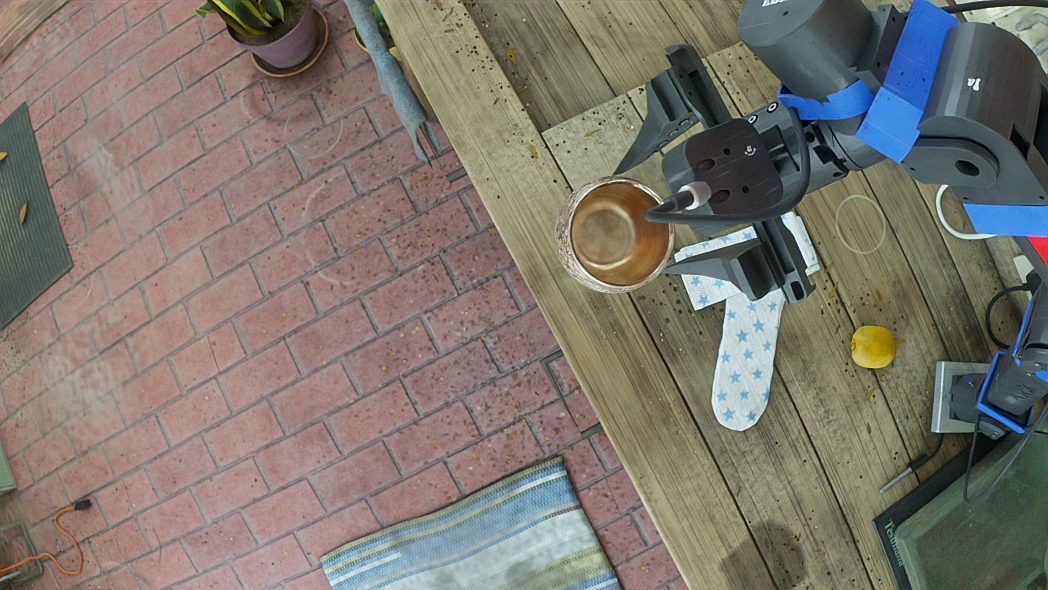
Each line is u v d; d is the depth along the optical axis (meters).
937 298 0.750
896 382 0.741
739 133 0.322
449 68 0.763
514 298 1.628
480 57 0.764
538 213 0.750
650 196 0.458
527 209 0.750
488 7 0.801
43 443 1.572
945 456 0.734
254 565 1.562
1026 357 0.401
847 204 0.757
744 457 0.732
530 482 1.583
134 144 1.645
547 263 0.746
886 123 0.283
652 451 0.731
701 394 0.737
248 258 1.624
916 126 0.276
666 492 0.728
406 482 1.587
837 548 0.724
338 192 1.640
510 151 0.755
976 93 0.244
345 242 1.631
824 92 0.299
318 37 1.657
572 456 1.599
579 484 1.594
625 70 0.796
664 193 0.754
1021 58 0.240
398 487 1.586
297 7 1.480
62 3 1.672
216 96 1.658
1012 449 0.672
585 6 0.803
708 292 0.740
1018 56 0.240
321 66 1.667
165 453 1.582
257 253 1.627
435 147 1.655
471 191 1.645
